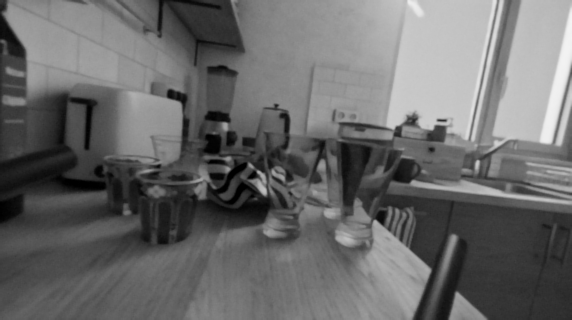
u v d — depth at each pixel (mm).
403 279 313
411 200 1039
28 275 236
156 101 602
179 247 319
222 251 323
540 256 1101
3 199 316
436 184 1103
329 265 323
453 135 1580
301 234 406
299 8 1464
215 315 218
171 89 923
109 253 287
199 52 1411
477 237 1085
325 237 407
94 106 472
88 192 468
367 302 261
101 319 199
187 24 1122
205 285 255
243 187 481
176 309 219
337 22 1491
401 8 1513
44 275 239
